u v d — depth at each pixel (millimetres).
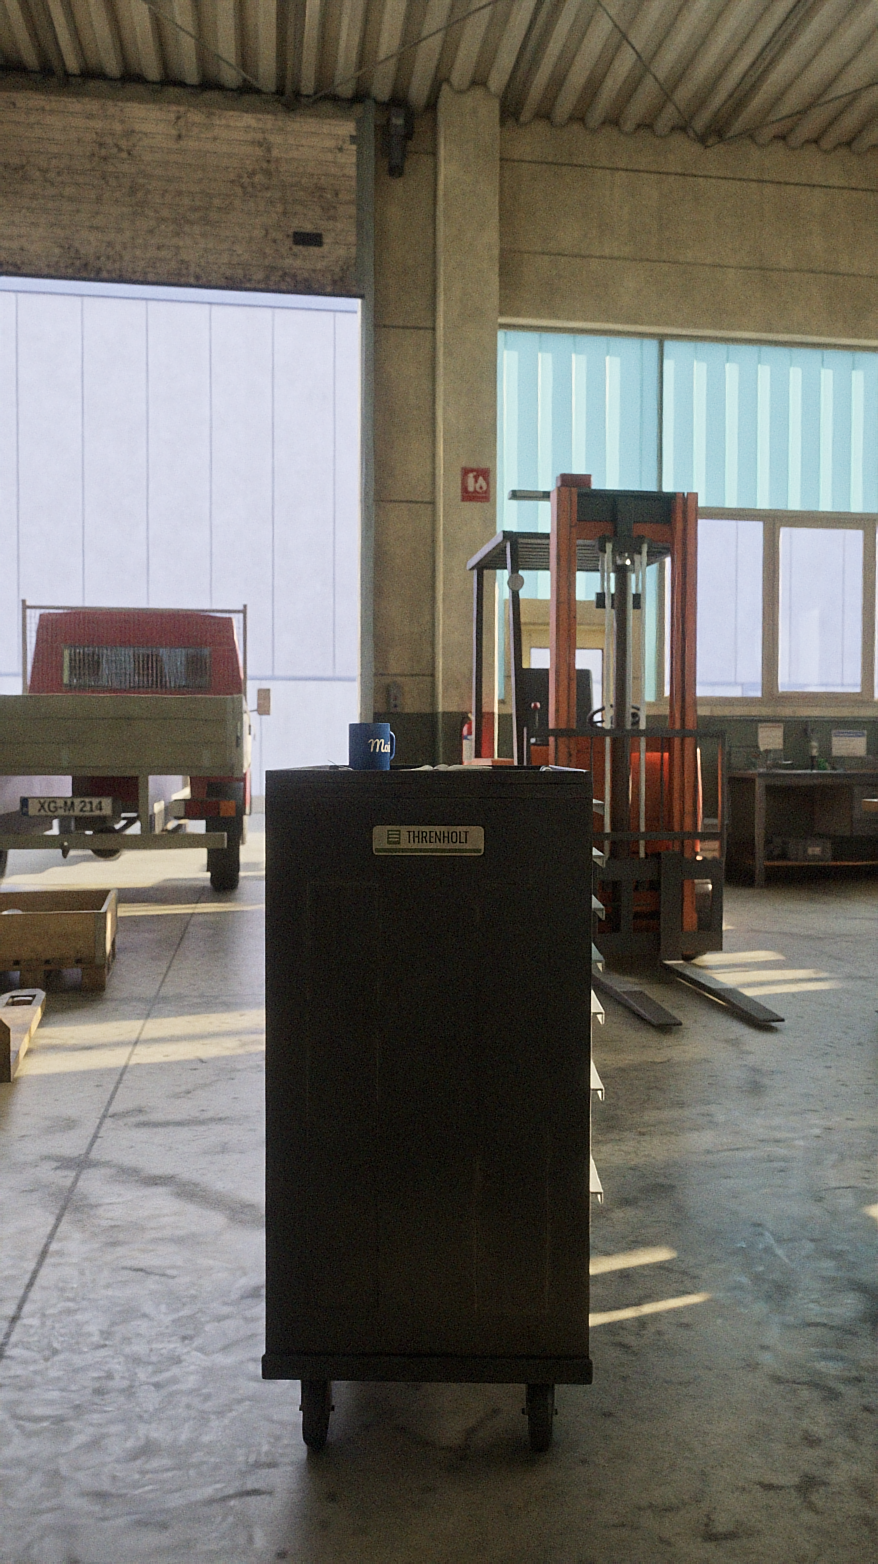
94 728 6651
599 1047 3945
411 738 8874
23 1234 2406
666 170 9062
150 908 7385
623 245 9025
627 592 5294
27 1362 1903
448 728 8561
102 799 6710
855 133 9135
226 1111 3231
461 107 8453
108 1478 1600
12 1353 1931
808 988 4944
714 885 5337
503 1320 1607
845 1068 3692
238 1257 2300
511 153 8871
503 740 8984
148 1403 1784
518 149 8879
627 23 7765
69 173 8169
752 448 9336
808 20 7656
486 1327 1608
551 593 5290
